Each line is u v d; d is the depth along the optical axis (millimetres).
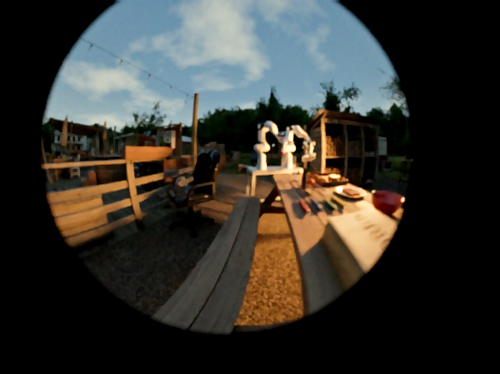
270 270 564
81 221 312
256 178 3994
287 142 1172
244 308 224
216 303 161
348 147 1819
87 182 1415
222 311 120
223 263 410
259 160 1676
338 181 652
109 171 2031
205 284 263
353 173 1718
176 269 554
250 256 456
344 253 90
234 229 736
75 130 2979
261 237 1056
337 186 644
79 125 2598
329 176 795
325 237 196
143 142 8428
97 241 404
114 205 728
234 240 610
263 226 1275
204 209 1788
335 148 1941
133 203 955
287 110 35736
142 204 1608
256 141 36452
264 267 612
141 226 978
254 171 1510
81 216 315
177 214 1477
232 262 417
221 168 6304
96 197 582
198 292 211
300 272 141
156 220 1253
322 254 159
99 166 1843
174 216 1458
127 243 643
